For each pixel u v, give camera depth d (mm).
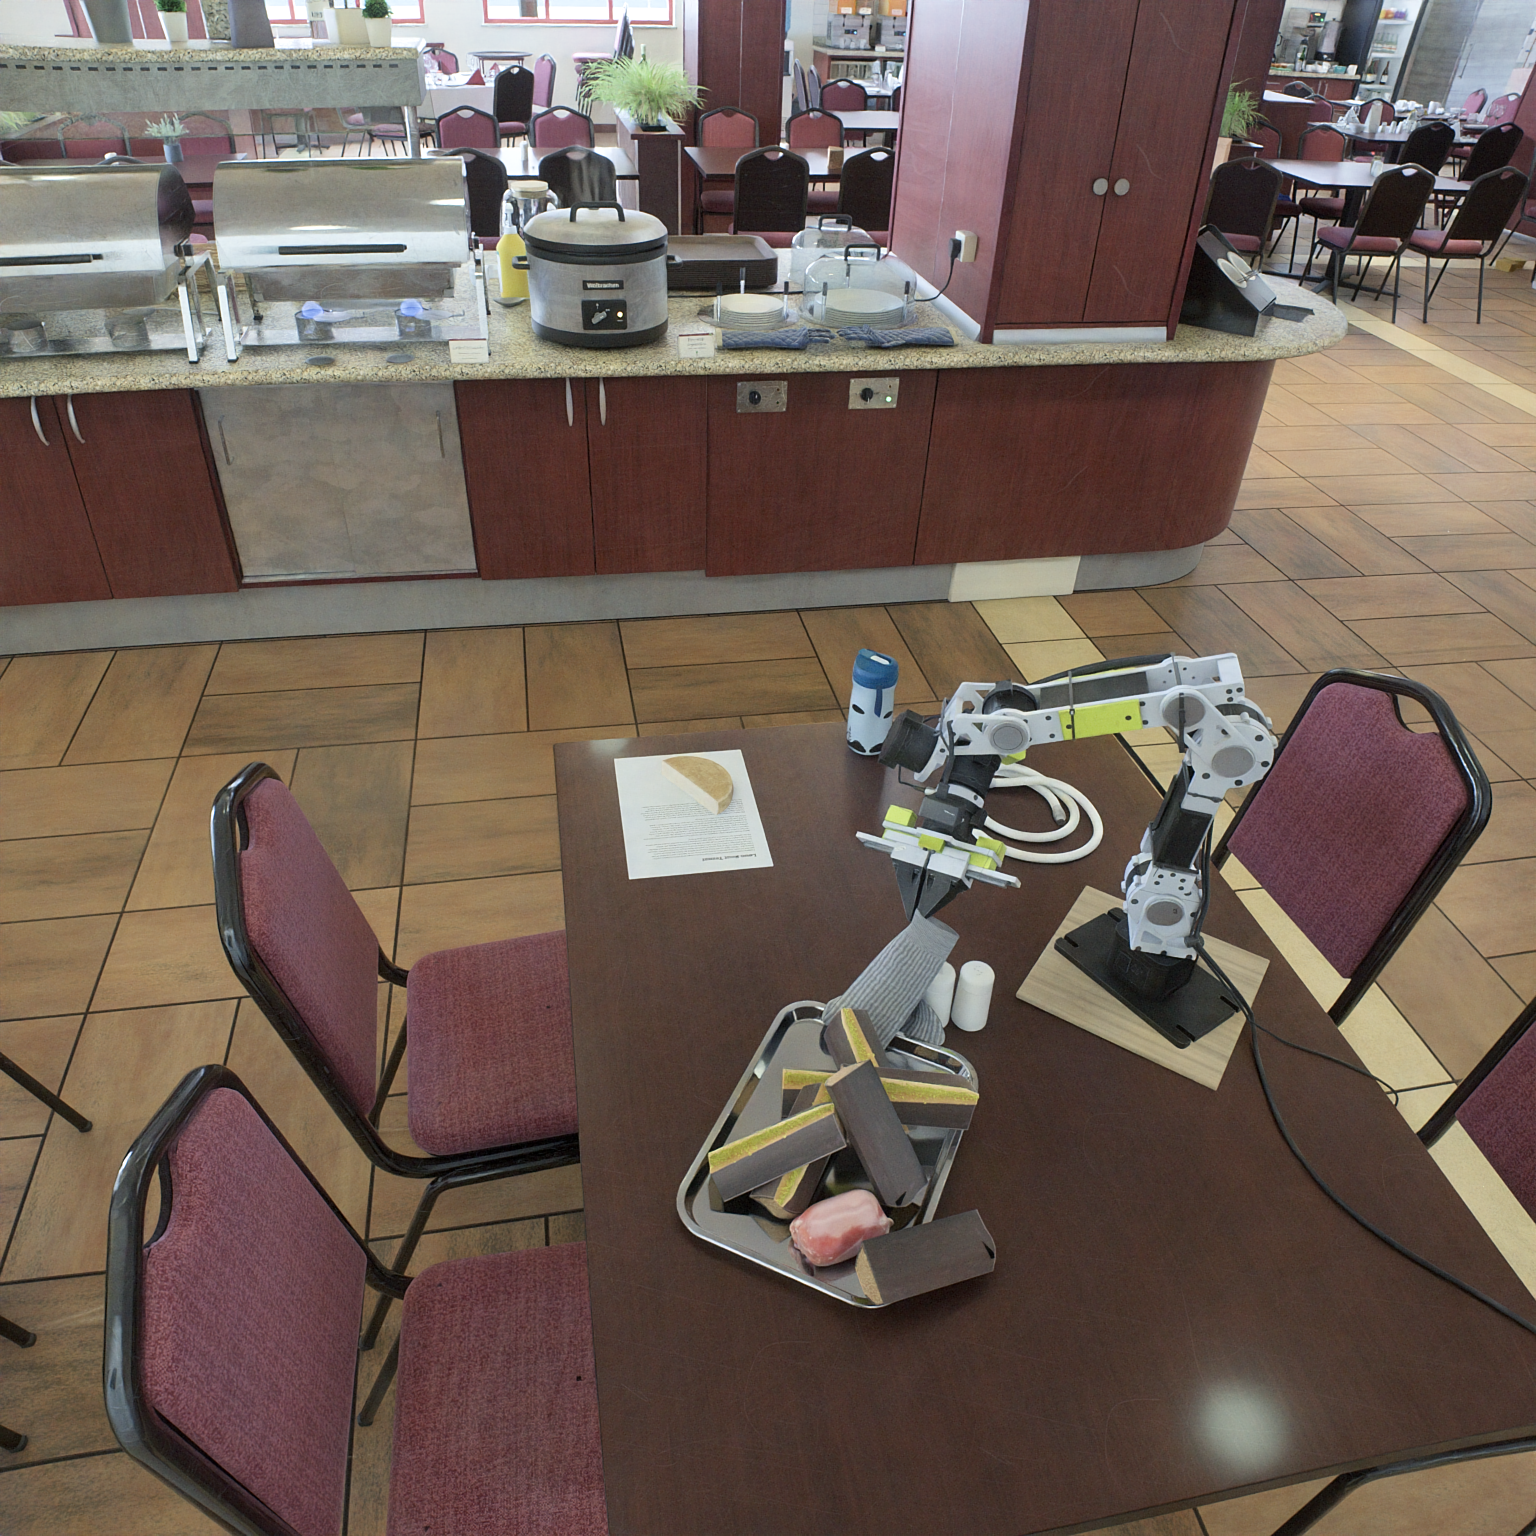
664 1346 1093
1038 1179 1253
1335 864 1857
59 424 3047
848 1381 1072
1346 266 8530
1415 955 2616
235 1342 1052
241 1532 1022
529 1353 1355
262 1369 1086
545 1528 1207
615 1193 1223
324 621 3593
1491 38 12865
